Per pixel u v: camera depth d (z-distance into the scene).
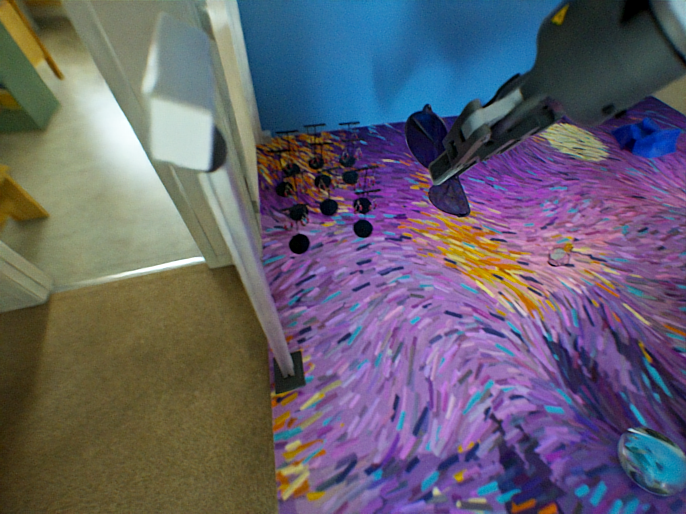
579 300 0.626
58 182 1.964
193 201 1.266
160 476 1.077
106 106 2.541
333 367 0.525
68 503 1.024
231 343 1.375
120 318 1.425
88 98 2.607
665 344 0.575
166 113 0.109
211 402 1.226
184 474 1.083
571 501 0.427
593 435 0.478
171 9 0.780
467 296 0.621
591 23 0.143
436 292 0.624
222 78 1.056
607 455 0.462
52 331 1.375
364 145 0.929
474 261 0.677
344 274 0.642
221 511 1.027
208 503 1.038
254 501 1.046
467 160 0.241
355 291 0.618
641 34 0.130
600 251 0.709
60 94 2.628
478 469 0.445
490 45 0.900
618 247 0.719
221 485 1.069
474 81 0.978
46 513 1.006
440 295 0.620
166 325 1.413
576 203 0.807
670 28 0.128
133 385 1.253
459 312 0.599
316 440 0.459
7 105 2.176
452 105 1.026
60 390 1.230
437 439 0.466
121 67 0.848
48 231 1.719
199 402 1.224
